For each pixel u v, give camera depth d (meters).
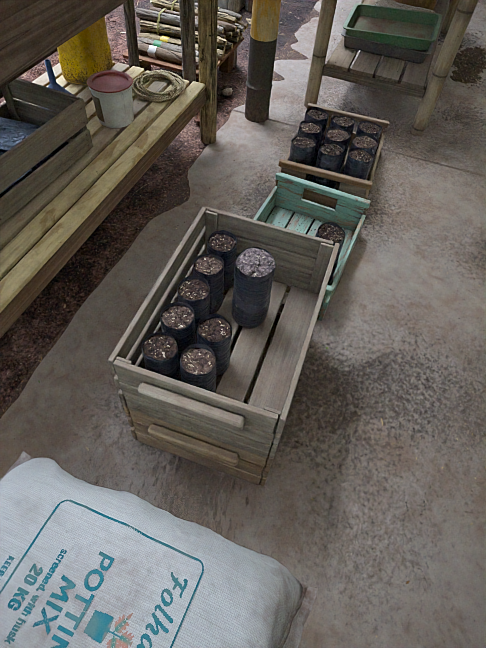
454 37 1.681
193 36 1.765
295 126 1.987
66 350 1.242
